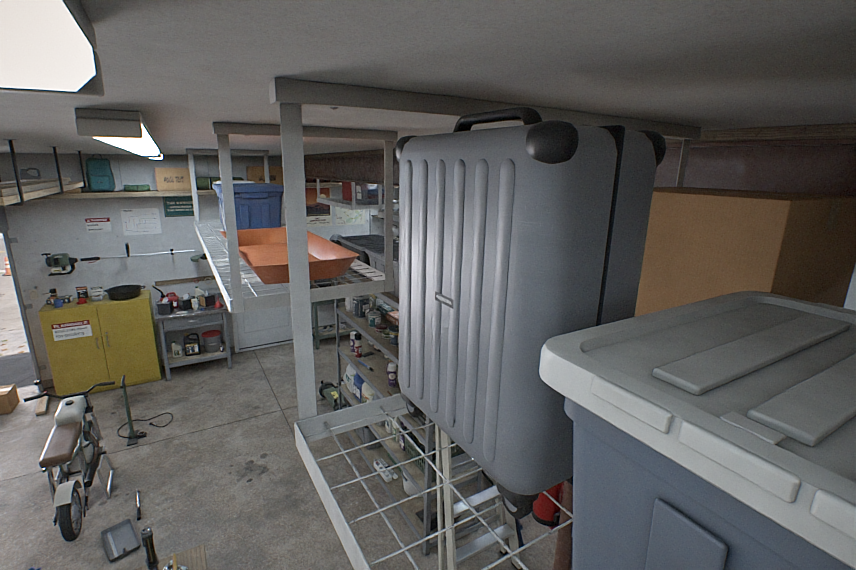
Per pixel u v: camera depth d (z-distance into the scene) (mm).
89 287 5262
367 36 433
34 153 4709
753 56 473
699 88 663
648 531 319
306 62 544
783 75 558
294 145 689
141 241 5429
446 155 595
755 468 223
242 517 3379
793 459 223
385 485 3632
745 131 1208
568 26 391
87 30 353
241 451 4166
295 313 756
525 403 529
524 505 577
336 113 1077
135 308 5170
